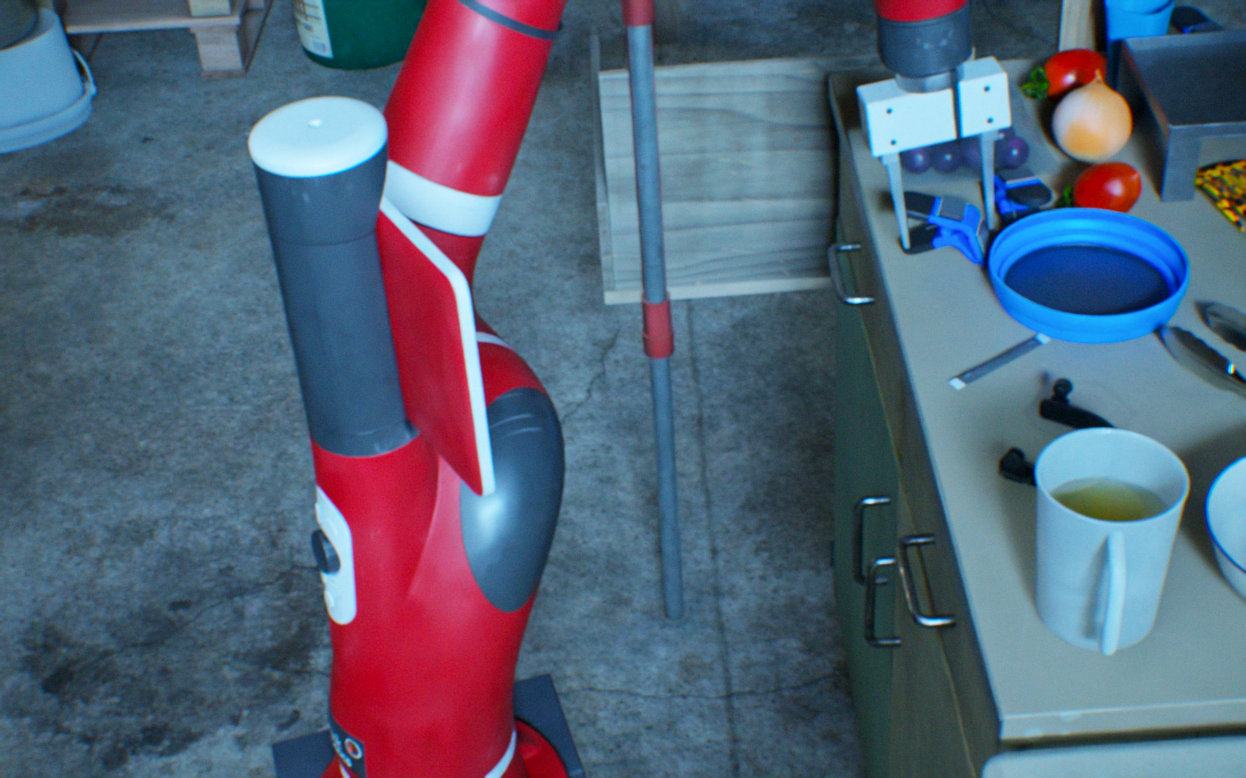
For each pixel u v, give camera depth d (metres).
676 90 2.175
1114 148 1.866
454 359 1.082
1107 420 1.567
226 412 3.098
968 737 1.506
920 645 1.736
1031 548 1.449
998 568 1.433
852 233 2.048
